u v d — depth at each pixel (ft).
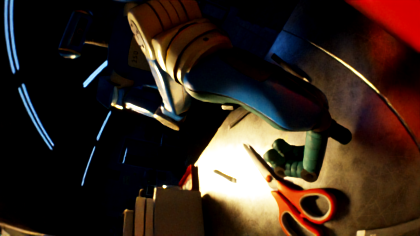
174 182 11.814
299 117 0.236
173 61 0.335
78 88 5.785
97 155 10.254
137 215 0.933
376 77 0.232
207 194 1.242
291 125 0.243
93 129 8.984
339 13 0.336
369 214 0.170
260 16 5.895
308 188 0.422
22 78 1.621
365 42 0.254
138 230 0.843
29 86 2.068
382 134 0.207
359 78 0.298
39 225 1.023
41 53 2.247
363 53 0.271
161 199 1.080
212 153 1.344
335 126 0.319
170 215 1.009
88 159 8.075
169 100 0.833
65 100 4.757
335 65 0.394
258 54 5.700
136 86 1.798
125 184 11.053
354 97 0.318
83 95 6.601
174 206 1.082
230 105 0.344
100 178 10.140
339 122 0.367
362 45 0.269
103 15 5.572
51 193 3.357
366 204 0.195
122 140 14.027
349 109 0.334
